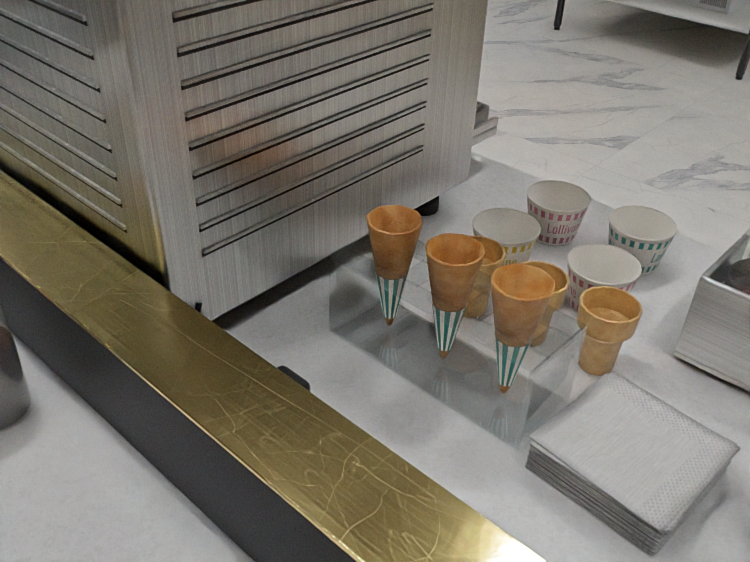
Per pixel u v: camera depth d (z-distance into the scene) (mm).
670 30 4484
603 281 832
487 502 607
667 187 2924
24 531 576
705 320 706
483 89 3682
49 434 654
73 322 614
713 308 695
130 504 598
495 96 3615
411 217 711
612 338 688
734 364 704
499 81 3771
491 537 447
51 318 650
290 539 494
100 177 654
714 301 691
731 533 588
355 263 873
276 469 484
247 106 637
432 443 656
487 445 655
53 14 588
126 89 559
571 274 786
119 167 620
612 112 3492
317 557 476
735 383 712
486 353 752
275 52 632
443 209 976
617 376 679
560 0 4348
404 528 450
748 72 3949
